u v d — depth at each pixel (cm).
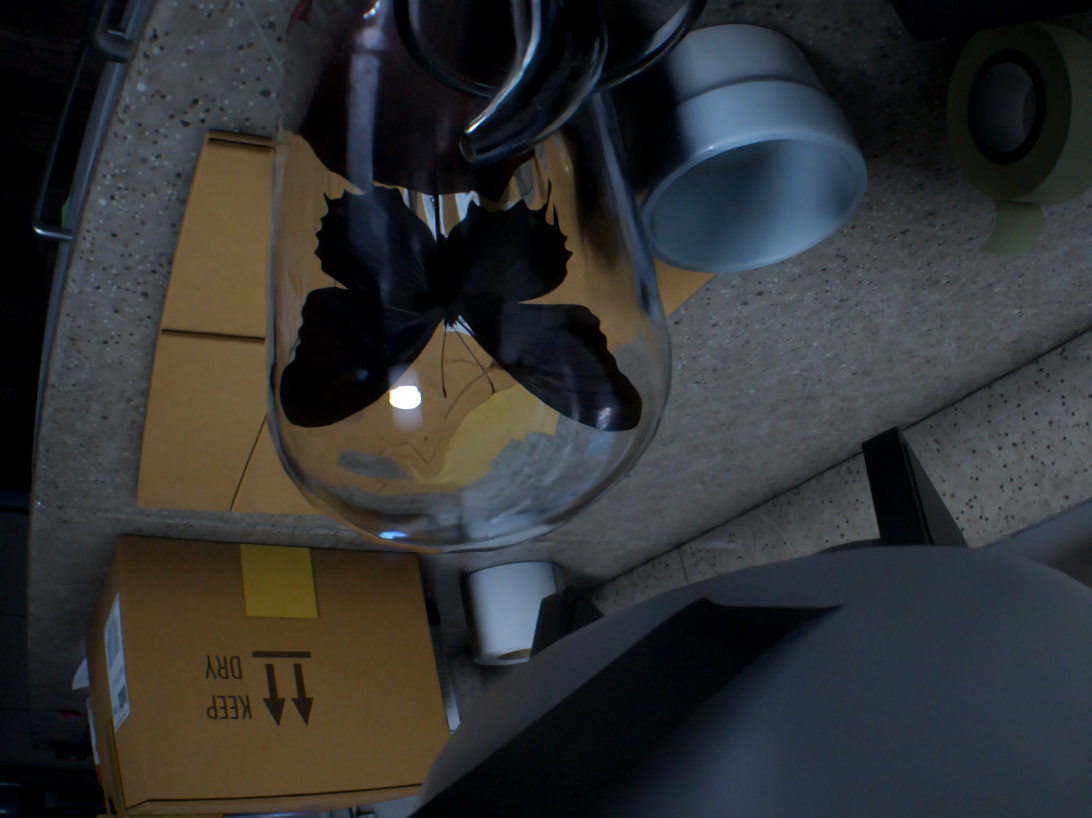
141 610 39.3
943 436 55.6
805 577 6.4
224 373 29.0
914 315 42.4
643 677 5.7
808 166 25.4
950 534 9.2
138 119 18.0
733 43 21.8
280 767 41.9
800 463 58.7
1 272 124.2
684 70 21.6
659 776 5.1
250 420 32.7
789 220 25.7
